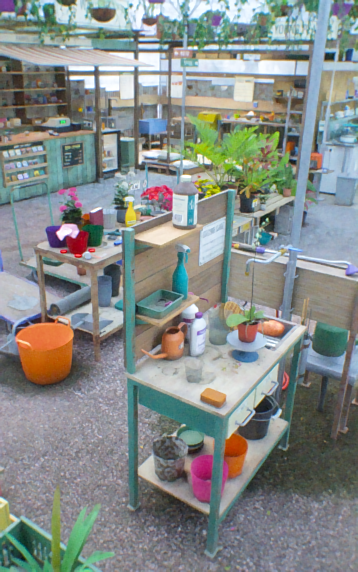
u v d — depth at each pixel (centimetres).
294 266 281.2
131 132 1308.7
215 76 1247.5
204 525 246.4
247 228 546.1
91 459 285.6
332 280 275.4
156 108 1370.3
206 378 220.2
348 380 297.2
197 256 251.6
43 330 369.5
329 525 247.8
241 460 243.1
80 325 378.8
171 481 244.8
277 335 266.2
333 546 236.7
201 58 1211.5
